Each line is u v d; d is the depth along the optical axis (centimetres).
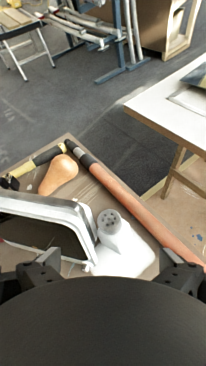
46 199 30.5
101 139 180.0
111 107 207.4
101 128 189.5
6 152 192.5
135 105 73.1
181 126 62.2
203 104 66.9
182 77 73.8
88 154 51.4
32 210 28.0
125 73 246.4
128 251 37.9
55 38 372.0
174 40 253.8
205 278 10.5
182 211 125.4
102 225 31.7
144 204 43.5
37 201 30.6
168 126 63.3
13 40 396.8
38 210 27.8
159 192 136.4
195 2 231.8
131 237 39.5
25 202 34.4
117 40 210.4
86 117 204.4
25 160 59.1
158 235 36.2
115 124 189.4
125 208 43.7
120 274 35.7
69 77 266.6
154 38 241.3
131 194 45.6
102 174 46.6
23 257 41.0
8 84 287.0
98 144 176.7
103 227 31.4
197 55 241.1
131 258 37.1
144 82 225.9
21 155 185.8
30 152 186.1
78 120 203.7
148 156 158.0
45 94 249.5
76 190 49.1
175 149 157.5
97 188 48.3
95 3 180.7
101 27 222.8
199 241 112.8
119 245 34.1
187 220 121.3
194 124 61.8
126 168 154.5
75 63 291.1
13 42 390.7
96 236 38.0
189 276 8.4
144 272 35.4
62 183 48.8
